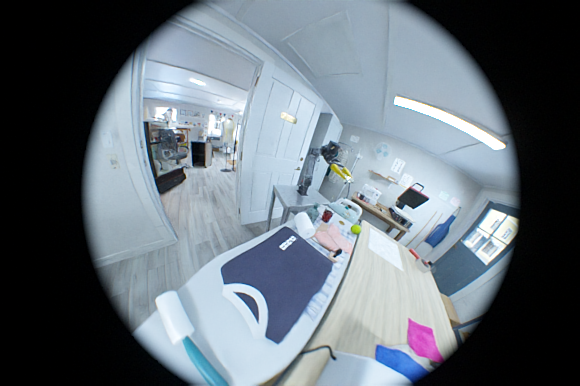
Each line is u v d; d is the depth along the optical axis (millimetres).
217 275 205
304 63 668
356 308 216
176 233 744
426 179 1250
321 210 733
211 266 216
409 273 361
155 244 519
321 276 264
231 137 2348
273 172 1258
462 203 815
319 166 1684
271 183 1328
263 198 1379
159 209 519
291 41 425
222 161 3407
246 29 286
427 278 325
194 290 144
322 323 178
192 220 1053
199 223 1075
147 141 635
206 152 2298
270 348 103
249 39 362
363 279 319
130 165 252
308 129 1208
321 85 1009
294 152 1291
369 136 1790
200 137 3487
